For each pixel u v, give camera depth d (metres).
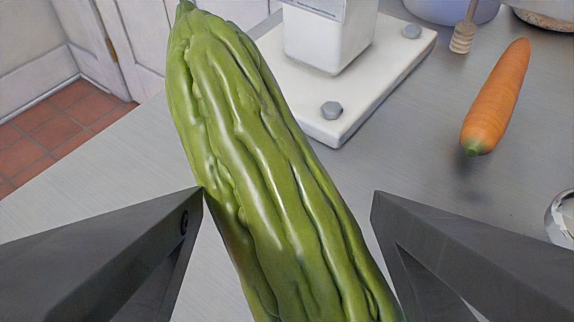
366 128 0.369
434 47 0.443
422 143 0.355
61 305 0.052
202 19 0.120
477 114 0.334
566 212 0.206
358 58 0.405
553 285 0.061
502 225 0.302
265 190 0.108
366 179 0.333
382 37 0.426
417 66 0.423
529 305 0.061
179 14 0.126
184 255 0.107
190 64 0.114
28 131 1.700
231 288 0.278
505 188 0.323
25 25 1.662
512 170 0.334
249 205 0.108
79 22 1.652
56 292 0.054
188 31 0.121
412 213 0.098
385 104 0.388
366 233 0.301
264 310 0.109
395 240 0.108
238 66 0.113
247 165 0.108
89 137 1.666
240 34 0.119
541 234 0.296
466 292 0.076
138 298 0.093
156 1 1.253
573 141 0.351
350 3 0.342
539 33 0.453
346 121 0.350
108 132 0.377
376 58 0.404
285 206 0.106
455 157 0.344
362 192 0.325
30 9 1.651
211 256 0.293
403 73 0.397
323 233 0.106
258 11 1.015
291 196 0.106
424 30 0.432
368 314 0.102
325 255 0.105
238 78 0.111
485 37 0.451
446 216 0.096
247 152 0.110
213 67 0.112
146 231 0.079
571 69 0.412
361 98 0.368
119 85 1.730
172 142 0.366
